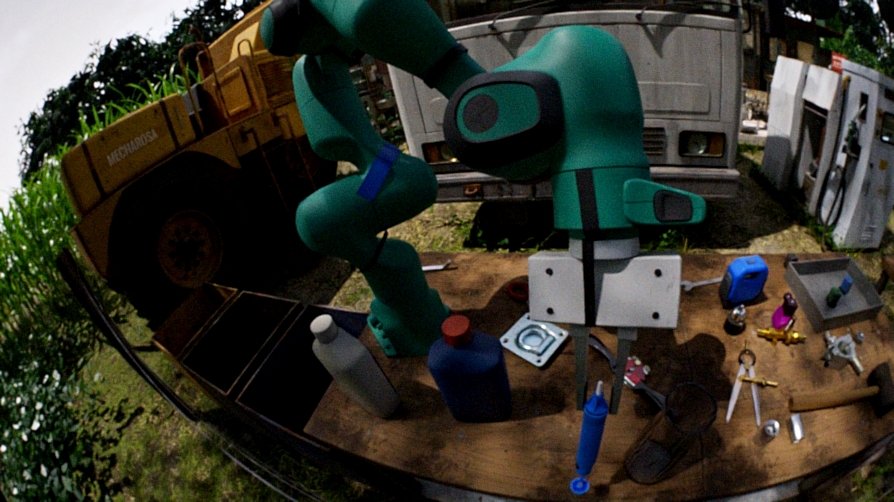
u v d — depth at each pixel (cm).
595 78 21.4
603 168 22.1
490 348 41.5
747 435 33.3
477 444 47.0
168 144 163.9
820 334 39.9
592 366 55.2
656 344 55.1
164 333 130.8
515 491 39.0
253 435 131.6
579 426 45.9
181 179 178.9
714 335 52.1
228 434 131.1
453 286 82.7
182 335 143.0
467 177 205.6
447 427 50.6
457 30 157.5
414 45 33.8
